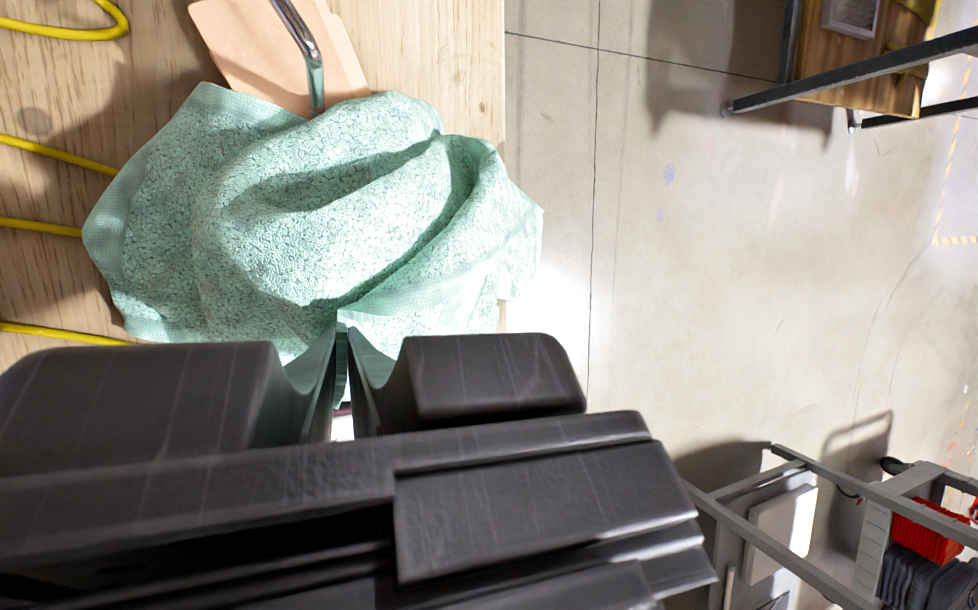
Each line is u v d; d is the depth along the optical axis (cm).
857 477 248.7
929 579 210.8
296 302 14.6
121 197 16.7
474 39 24.4
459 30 23.9
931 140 214.9
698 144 151.0
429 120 20.4
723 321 174.0
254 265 13.5
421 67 23.4
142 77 18.7
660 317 158.8
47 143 17.9
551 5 119.1
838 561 258.6
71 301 19.1
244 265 13.6
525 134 123.0
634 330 154.6
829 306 204.1
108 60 18.2
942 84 209.6
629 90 134.9
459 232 16.4
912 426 267.2
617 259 145.3
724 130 154.9
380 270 16.0
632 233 146.0
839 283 204.0
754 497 171.3
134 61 18.5
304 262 13.8
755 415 195.3
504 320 28.6
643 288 152.6
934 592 208.4
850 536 259.2
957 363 278.1
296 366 9.5
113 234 16.6
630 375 157.8
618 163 138.3
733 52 149.9
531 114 122.6
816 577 126.1
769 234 176.0
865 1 135.7
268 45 16.3
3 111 17.2
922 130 209.7
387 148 16.8
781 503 173.5
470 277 17.4
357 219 14.1
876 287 218.8
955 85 214.8
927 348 255.9
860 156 192.4
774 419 202.2
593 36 126.2
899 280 227.2
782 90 132.7
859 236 203.8
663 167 146.3
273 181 15.0
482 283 19.9
